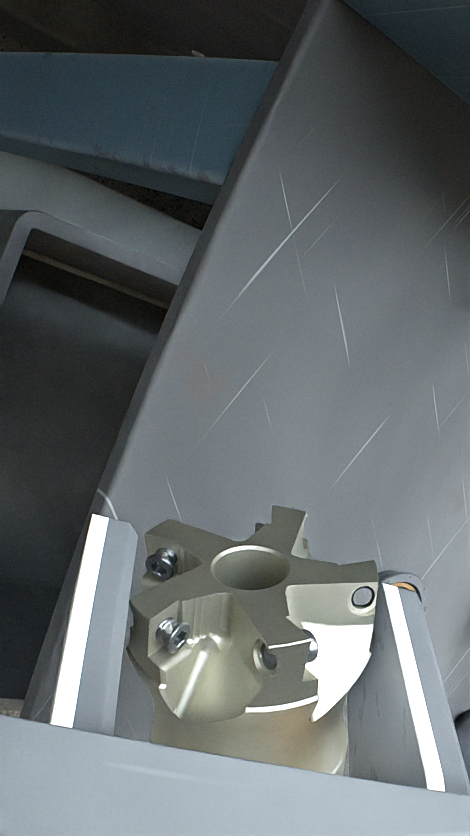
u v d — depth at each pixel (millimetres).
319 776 120
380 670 172
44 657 236
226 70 249
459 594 347
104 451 917
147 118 274
